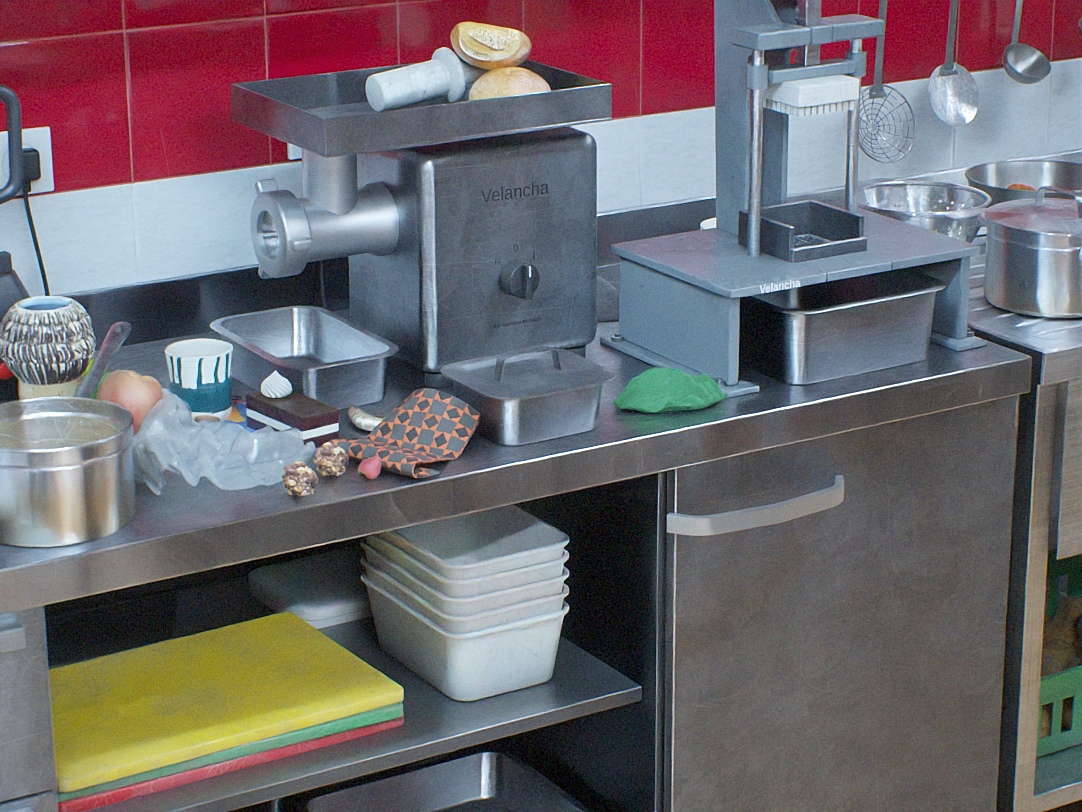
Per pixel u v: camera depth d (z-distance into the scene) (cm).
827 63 324.7
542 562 314.6
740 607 318.7
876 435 323.2
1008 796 355.8
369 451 290.6
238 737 297.3
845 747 334.6
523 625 315.0
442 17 352.6
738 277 317.7
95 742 295.5
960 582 337.9
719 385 316.7
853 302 319.3
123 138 332.3
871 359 324.2
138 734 297.4
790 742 329.2
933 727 342.3
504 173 315.4
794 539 320.5
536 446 298.0
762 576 319.3
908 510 329.5
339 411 310.9
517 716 312.1
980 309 353.8
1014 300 350.5
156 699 306.7
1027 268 347.9
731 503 313.5
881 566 329.6
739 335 326.5
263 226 315.5
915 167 404.7
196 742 295.3
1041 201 357.3
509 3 357.6
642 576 316.2
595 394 301.4
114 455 269.1
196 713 302.9
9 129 302.4
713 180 384.4
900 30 395.8
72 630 326.7
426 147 313.5
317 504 280.0
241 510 278.1
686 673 316.8
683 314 323.1
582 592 329.6
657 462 303.2
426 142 306.1
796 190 393.2
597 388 301.3
